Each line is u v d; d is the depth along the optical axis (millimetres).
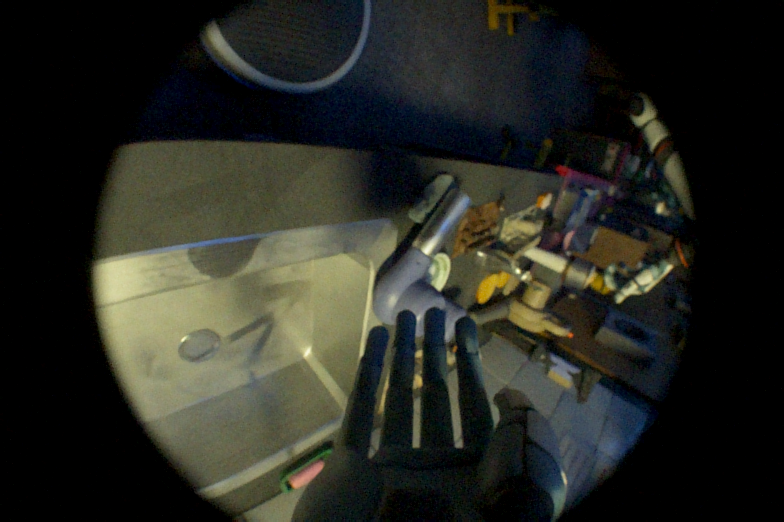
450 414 135
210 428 404
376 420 602
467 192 448
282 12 591
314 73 729
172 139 167
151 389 367
